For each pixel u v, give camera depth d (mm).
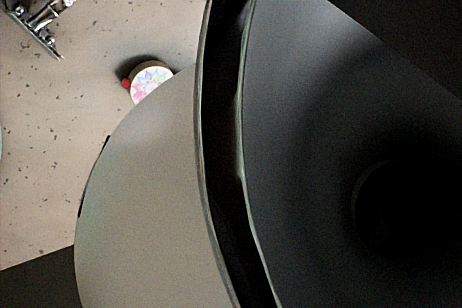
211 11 84
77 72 592
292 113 132
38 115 604
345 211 160
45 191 643
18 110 598
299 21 118
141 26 584
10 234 658
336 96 148
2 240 659
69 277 824
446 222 172
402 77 154
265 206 116
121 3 571
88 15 570
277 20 108
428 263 165
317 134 148
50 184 640
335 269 147
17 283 832
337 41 135
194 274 215
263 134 117
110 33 582
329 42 132
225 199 84
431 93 157
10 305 817
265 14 100
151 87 599
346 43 137
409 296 153
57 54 555
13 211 646
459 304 152
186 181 221
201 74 83
